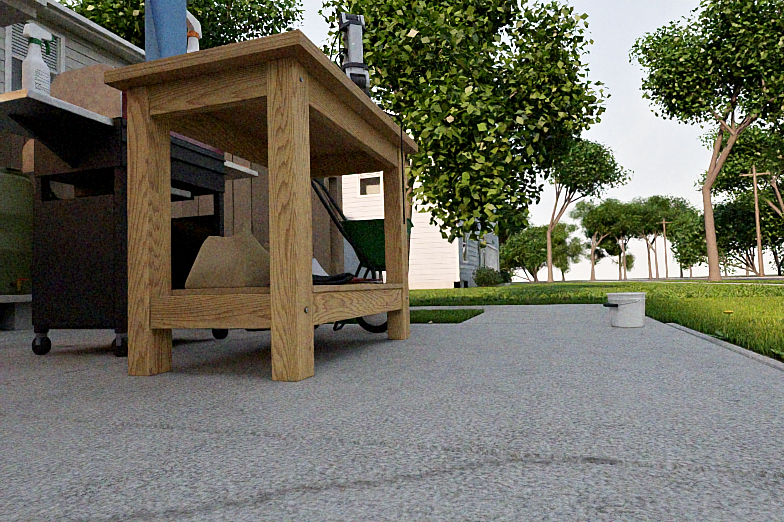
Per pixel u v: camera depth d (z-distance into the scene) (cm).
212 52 129.2
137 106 143.0
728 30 1701.2
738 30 1712.2
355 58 193.5
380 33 559.5
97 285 185.6
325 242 323.8
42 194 197.5
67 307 190.0
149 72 135.7
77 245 189.6
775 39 1714.1
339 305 149.8
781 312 267.3
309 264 131.4
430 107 496.8
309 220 132.5
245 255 148.7
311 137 196.9
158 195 144.2
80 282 188.4
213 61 129.2
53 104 162.6
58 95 195.2
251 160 194.9
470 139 538.0
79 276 188.7
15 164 419.1
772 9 1646.8
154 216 142.4
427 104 485.7
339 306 149.7
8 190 335.4
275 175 127.5
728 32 1704.5
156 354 140.8
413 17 655.6
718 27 1699.1
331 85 146.7
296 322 123.9
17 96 156.1
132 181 142.5
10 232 334.1
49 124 179.9
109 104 186.6
